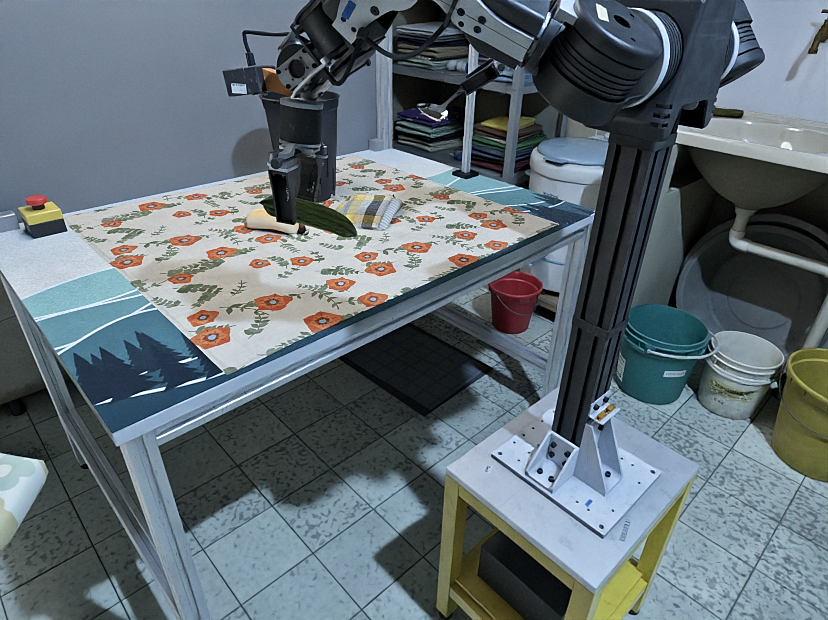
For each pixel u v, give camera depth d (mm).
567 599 1020
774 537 1442
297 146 717
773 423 1828
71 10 1188
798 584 1329
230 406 827
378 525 1441
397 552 1374
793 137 1819
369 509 1484
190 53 1390
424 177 1660
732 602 1285
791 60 1835
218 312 953
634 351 1835
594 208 2102
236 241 1214
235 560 1343
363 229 1293
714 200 2162
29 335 1333
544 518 910
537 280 2242
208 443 1679
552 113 2560
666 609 1265
